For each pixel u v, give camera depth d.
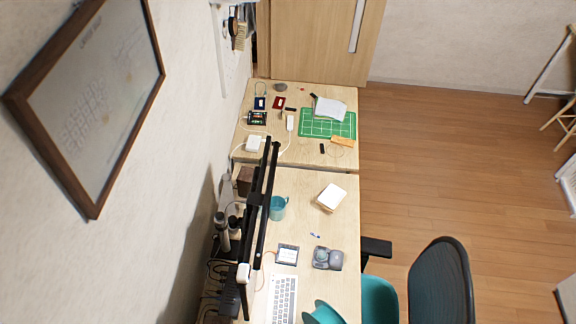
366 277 1.755
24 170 0.488
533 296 2.168
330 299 1.424
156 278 1.022
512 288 2.196
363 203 2.549
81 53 0.565
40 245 0.534
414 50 3.068
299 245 1.562
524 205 2.561
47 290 0.560
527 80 3.155
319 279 1.472
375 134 2.950
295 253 1.521
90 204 0.622
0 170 0.448
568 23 2.734
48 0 0.498
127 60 0.713
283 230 1.604
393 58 3.151
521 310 2.117
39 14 0.484
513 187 2.654
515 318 2.089
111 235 0.743
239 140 1.893
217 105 1.513
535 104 3.207
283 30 2.943
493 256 2.322
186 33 1.056
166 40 0.918
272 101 2.077
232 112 1.835
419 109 3.138
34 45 0.482
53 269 0.570
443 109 3.144
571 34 2.677
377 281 1.741
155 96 0.844
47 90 0.499
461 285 1.206
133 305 0.885
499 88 3.250
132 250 0.849
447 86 3.302
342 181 1.770
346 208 1.678
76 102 0.567
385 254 1.633
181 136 1.108
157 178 0.955
